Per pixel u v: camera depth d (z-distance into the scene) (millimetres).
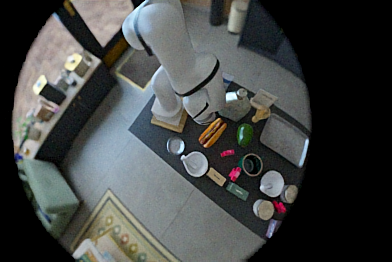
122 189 1455
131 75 1906
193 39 1873
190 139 662
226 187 565
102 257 899
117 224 1346
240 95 472
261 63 1539
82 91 1516
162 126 699
